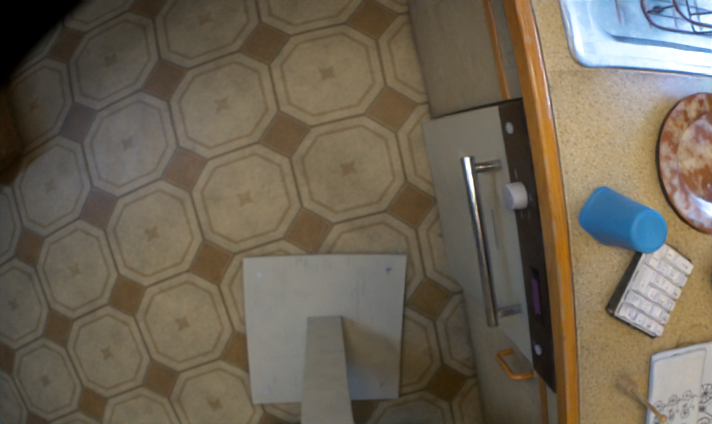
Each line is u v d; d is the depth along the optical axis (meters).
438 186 1.165
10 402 1.301
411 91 1.153
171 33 0.881
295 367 1.509
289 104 1.102
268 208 1.250
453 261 1.265
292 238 1.313
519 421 1.140
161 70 0.938
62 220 1.075
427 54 0.908
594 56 0.428
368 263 1.391
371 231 1.354
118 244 1.176
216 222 1.231
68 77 0.837
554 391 0.769
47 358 1.275
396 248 1.396
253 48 0.982
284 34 0.980
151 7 0.807
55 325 1.232
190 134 1.073
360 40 1.039
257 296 1.365
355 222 1.330
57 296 1.188
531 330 0.794
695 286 0.619
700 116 0.474
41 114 0.866
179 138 1.070
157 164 1.091
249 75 1.026
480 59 0.643
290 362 1.497
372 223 1.342
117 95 0.934
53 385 1.328
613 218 0.481
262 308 1.388
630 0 0.392
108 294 1.243
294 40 0.998
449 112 0.918
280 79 1.055
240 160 1.155
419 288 1.477
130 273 1.233
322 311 1.436
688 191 0.533
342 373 1.120
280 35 0.979
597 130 0.483
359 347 1.523
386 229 1.360
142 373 1.403
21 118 0.841
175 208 1.175
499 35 0.540
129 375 1.394
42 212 1.036
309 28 0.987
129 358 1.366
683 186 0.526
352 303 1.444
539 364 0.803
